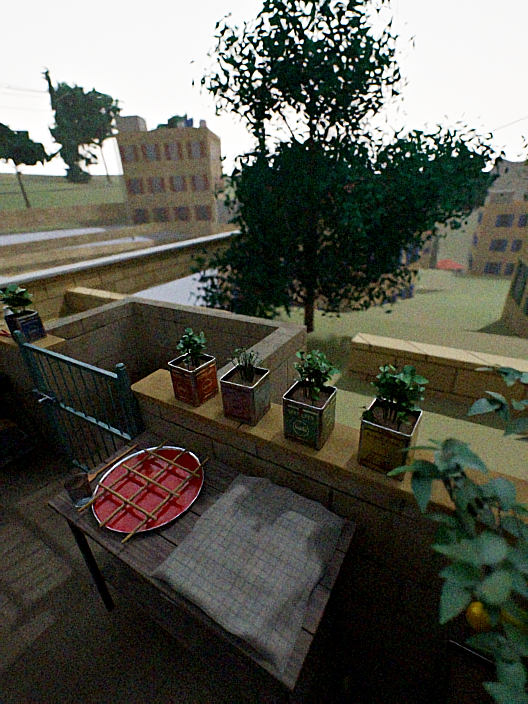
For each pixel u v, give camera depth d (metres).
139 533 1.144
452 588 0.586
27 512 2.144
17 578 1.769
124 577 1.512
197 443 1.516
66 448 2.353
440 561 1.054
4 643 1.510
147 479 1.304
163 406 1.523
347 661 1.395
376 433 1.019
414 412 1.080
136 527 1.128
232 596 0.925
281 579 0.950
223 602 0.910
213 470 1.398
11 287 2.109
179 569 0.996
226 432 1.369
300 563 0.982
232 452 1.403
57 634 1.532
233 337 2.507
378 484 1.048
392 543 1.131
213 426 1.384
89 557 1.437
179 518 1.198
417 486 0.707
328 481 1.173
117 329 2.903
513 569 0.589
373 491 1.083
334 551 1.063
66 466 2.497
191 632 1.310
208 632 1.307
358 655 1.411
